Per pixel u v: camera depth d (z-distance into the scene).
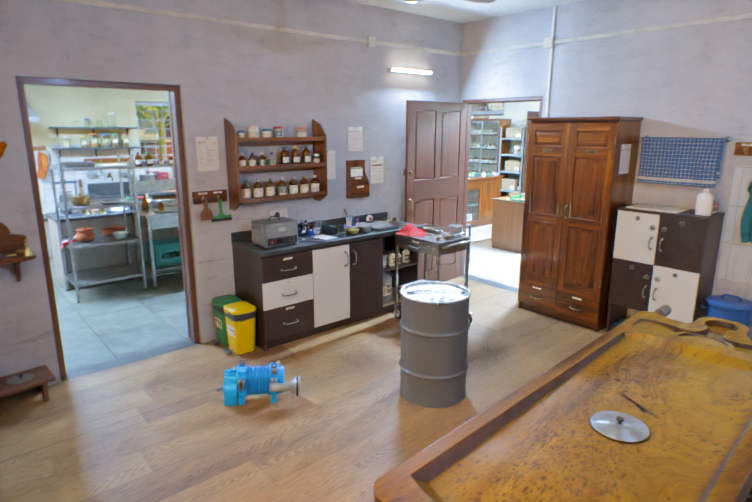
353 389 3.659
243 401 3.448
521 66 5.351
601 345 2.509
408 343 3.420
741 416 1.947
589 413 1.952
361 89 5.069
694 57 4.168
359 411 3.376
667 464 1.667
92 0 3.474
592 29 4.748
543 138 4.800
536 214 4.970
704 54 4.113
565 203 4.725
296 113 4.644
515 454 1.721
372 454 2.934
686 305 4.130
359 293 4.811
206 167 4.185
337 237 4.611
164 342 4.453
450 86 5.877
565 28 4.939
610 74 4.684
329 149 4.945
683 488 1.566
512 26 5.362
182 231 4.262
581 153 4.541
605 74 4.718
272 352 4.256
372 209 5.432
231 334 4.191
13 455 2.924
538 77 5.224
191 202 4.161
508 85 5.500
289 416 3.317
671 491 1.551
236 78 4.227
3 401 3.496
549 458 1.693
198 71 4.019
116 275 5.736
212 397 3.548
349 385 3.715
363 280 4.816
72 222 5.760
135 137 8.207
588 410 1.973
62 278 5.909
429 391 3.401
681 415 1.936
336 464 2.847
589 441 1.779
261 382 3.451
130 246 6.205
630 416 1.913
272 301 4.206
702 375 2.240
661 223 4.181
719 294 4.281
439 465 1.653
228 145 4.217
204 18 3.967
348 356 4.185
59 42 3.405
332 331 4.696
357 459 2.890
